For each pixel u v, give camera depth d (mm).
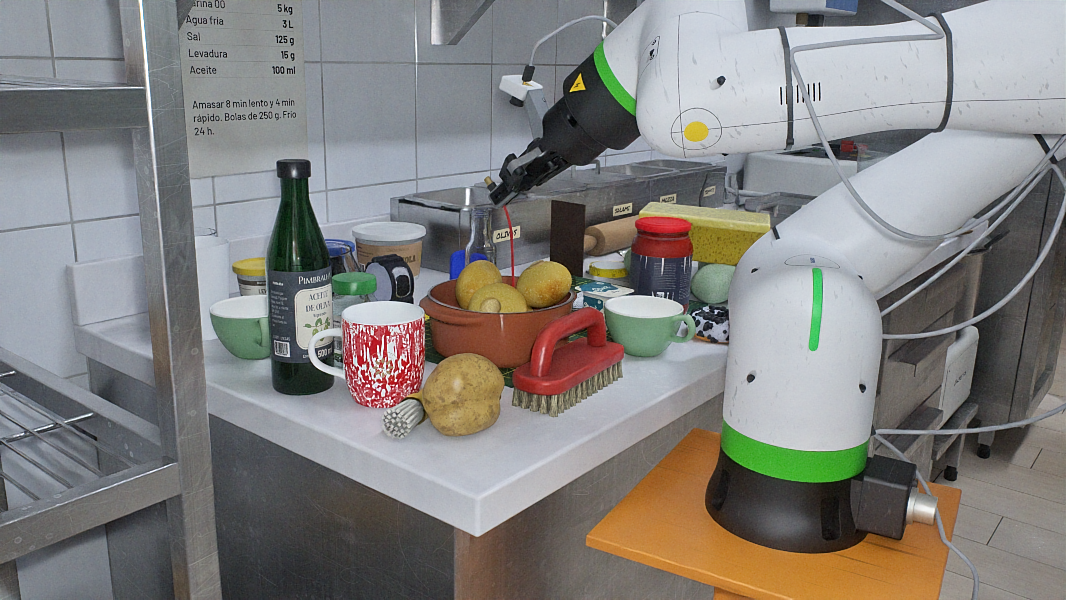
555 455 800
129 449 794
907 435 1965
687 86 740
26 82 706
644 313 1118
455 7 1507
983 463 2832
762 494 805
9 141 1048
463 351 995
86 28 1092
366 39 1435
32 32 1046
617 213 1731
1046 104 691
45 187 1089
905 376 1904
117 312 1166
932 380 2112
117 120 634
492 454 796
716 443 1019
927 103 716
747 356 794
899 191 902
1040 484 2699
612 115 906
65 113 606
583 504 933
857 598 730
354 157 1459
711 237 1287
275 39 1300
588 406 911
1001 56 686
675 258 1144
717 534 823
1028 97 691
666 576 1129
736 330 810
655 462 1047
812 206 955
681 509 867
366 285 985
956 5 2636
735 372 814
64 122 606
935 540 822
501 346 982
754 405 795
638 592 1074
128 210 1176
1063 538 2392
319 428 844
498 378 836
